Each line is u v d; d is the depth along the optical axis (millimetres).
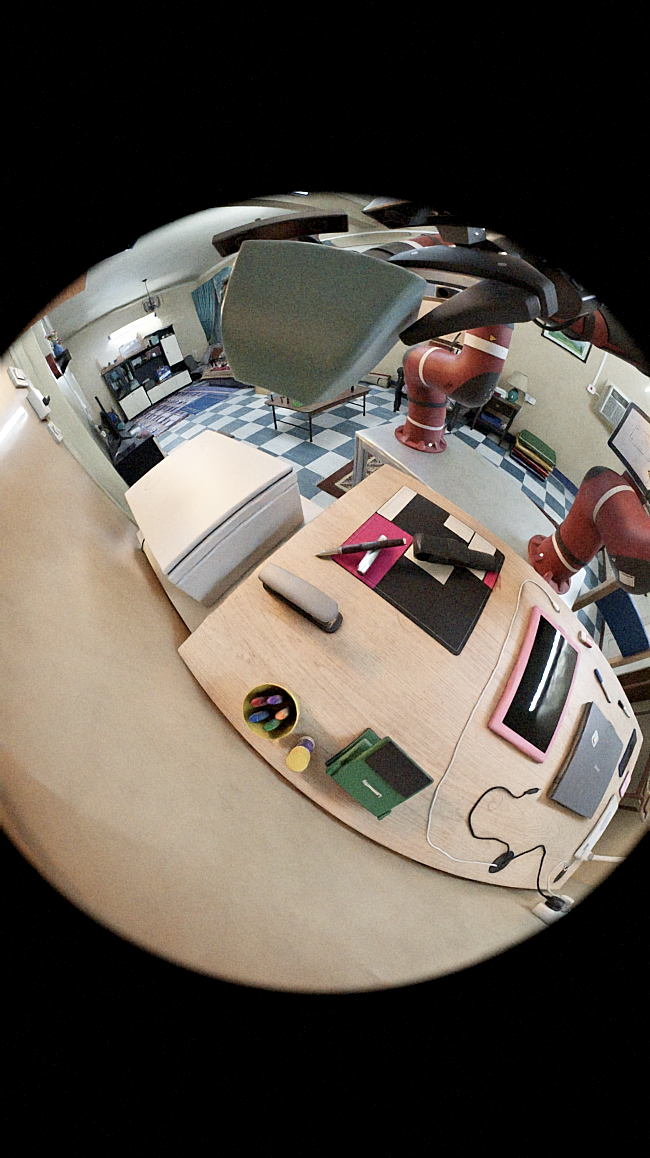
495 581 366
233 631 357
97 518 396
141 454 1277
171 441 2095
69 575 186
